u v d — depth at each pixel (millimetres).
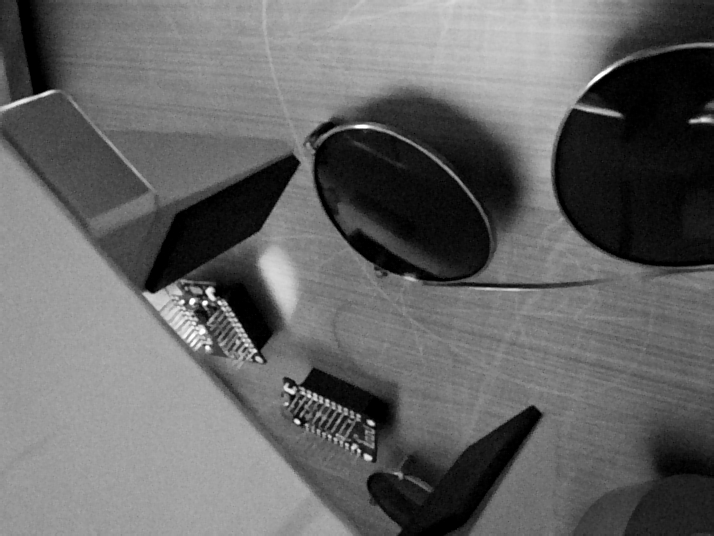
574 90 137
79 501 51
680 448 194
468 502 89
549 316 184
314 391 257
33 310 58
